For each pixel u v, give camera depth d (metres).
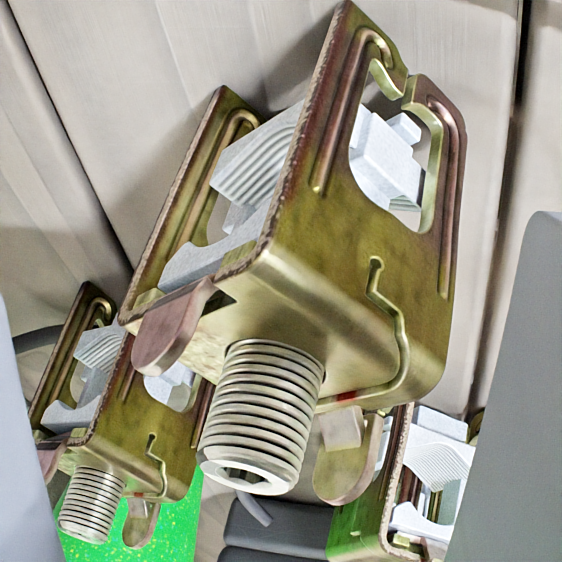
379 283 0.094
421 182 0.117
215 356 0.105
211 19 0.123
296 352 0.098
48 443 0.171
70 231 0.192
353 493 0.105
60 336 0.201
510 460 0.066
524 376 0.064
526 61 0.117
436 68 0.121
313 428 0.267
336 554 0.201
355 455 0.108
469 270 0.166
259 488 0.097
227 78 0.134
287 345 0.098
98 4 0.124
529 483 0.060
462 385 0.214
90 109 0.149
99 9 0.125
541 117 0.123
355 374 0.100
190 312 0.086
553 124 0.124
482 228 0.153
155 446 0.176
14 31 0.137
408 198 0.114
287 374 0.096
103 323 0.212
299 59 0.126
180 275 0.106
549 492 0.055
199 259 0.103
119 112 0.148
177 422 0.184
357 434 0.108
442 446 0.208
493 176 0.140
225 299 0.094
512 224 0.150
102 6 0.124
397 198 0.117
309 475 0.314
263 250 0.084
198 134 0.127
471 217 0.151
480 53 0.116
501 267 0.165
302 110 0.098
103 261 0.201
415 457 0.219
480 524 0.074
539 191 0.139
